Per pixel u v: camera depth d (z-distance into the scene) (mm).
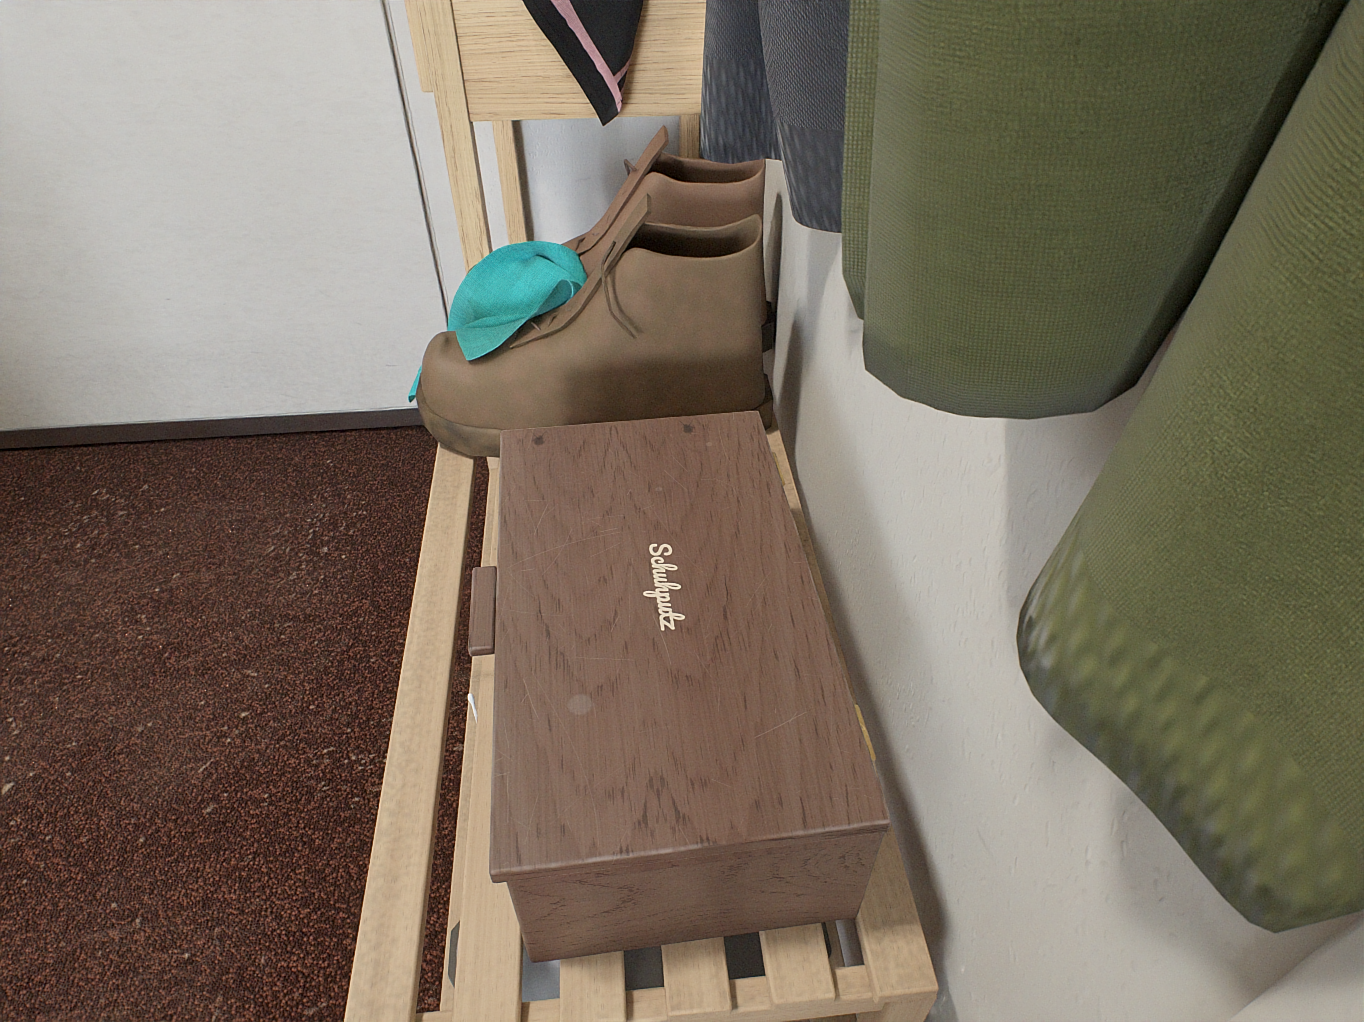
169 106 1202
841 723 426
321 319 1439
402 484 1492
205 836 1037
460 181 856
